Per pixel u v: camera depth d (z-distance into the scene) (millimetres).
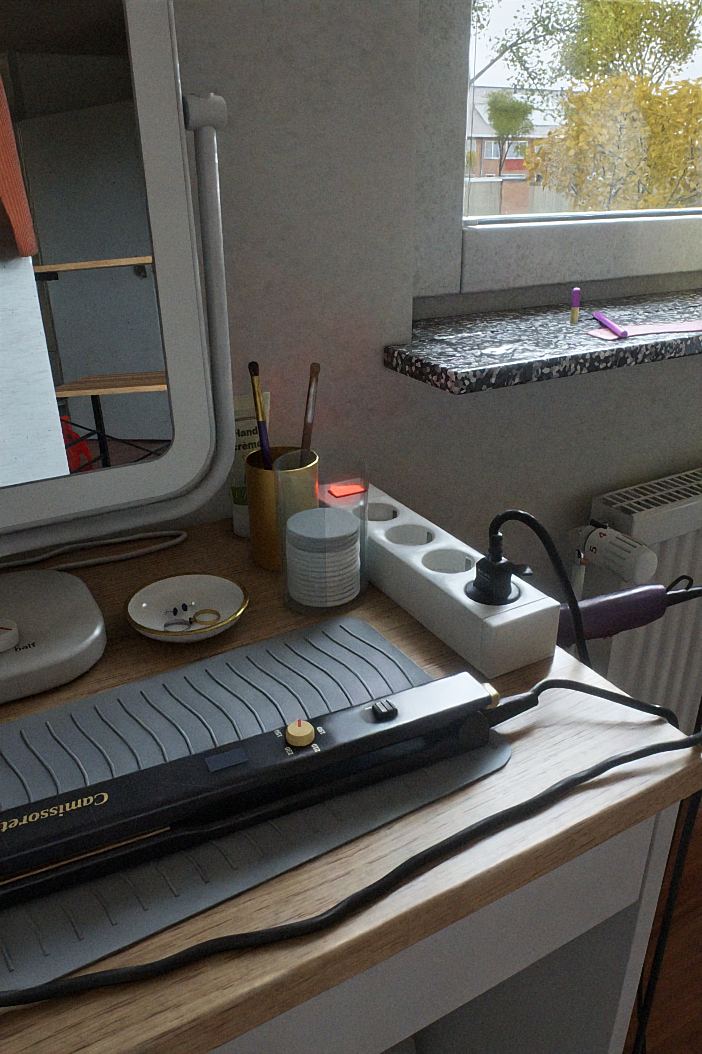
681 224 1069
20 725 489
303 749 414
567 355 770
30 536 572
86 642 534
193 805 387
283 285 731
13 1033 316
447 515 933
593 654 1051
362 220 747
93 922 362
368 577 656
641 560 872
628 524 950
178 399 571
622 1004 559
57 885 370
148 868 390
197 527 753
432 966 417
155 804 380
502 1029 713
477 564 555
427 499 909
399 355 783
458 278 921
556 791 433
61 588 599
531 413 943
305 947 353
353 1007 394
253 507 659
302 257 731
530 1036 672
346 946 355
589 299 1059
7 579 612
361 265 763
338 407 807
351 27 678
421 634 585
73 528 586
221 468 628
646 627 1047
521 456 959
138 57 493
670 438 1089
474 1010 753
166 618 596
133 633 587
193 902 372
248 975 341
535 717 498
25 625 552
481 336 847
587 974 582
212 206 552
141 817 376
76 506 556
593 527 936
